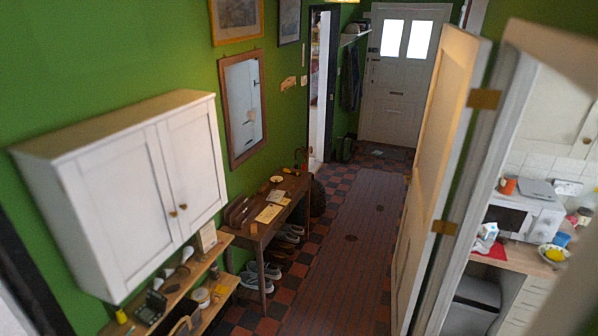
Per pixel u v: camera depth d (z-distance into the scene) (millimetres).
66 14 998
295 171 2743
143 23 1263
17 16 884
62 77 1023
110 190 1051
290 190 2473
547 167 1920
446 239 1474
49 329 1138
